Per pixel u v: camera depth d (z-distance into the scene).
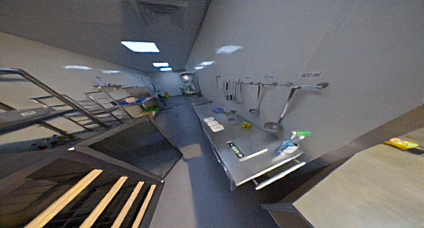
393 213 0.347
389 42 0.238
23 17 0.868
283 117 0.589
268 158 0.519
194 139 1.794
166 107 4.217
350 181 0.455
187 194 0.938
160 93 4.877
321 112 0.409
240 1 0.581
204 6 0.915
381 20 0.237
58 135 1.155
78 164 0.447
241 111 1.046
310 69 0.392
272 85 0.579
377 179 0.454
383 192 0.406
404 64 0.231
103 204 0.502
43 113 0.875
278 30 0.450
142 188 0.891
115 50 1.853
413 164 0.507
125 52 2.012
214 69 1.332
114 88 2.429
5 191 0.429
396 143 0.605
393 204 0.369
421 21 0.202
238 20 0.646
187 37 1.546
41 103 1.053
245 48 0.676
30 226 0.310
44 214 0.337
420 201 0.371
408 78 0.232
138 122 0.678
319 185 0.449
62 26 1.035
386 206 0.365
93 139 0.469
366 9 0.249
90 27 1.090
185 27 1.248
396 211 0.351
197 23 1.182
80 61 1.794
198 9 0.947
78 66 1.720
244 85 0.836
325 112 0.397
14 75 1.005
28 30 1.055
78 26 1.056
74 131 1.319
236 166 0.488
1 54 0.975
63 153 0.395
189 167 1.226
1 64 0.953
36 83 0.827
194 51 1.979
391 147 0.621
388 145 0.638
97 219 0.706
